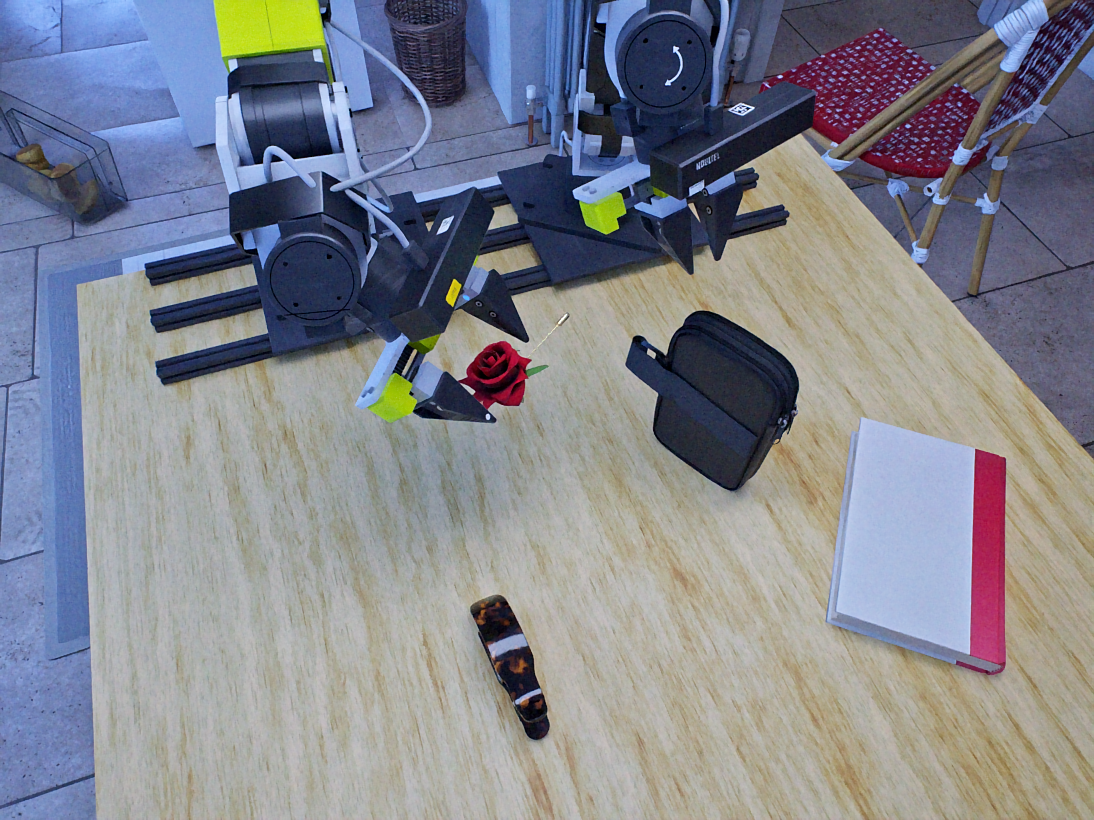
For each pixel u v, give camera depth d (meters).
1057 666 0.673
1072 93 2.488
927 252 1.665
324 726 0.633
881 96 1.706
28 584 1.489
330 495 0.755
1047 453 0.798
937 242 2.081
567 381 0.840
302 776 0.612
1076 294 1.979
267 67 0.498
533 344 0.869
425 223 0.979
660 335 0.880
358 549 0.723
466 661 0.665
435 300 0.489
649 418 0.814
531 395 0.828
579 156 0.871
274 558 0.716
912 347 0.876
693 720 0.641
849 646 0.679
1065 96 2.478
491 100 2.413
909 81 1.743
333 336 0.836
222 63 2.084
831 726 0.641
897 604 0.672
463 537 0.732
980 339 0.885
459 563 0.717
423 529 0.736
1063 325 1.918
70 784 1.293
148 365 0.842
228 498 0.751
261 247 0.494
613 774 0.617
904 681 0.663
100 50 2.529
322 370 0.843
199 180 2.171
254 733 0.629
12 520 1.565
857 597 0.675
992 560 0.698
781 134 0.524
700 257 0.953
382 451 0.785
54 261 1.981
